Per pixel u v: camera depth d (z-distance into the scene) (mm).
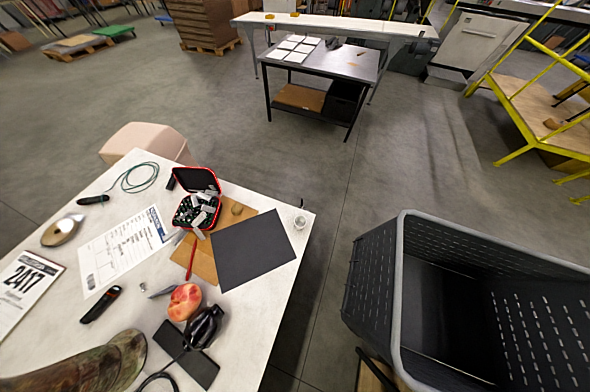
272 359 978
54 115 2207
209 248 542
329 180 1728
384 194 1657
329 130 2161
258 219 606
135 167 713
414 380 425
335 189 1671
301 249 556
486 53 2838
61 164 1735
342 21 2068
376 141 2082
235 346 414
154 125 1036
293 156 1891
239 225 588
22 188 1555
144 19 4971
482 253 763
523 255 651
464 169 1884
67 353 389
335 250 1351
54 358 382
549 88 3284
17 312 421
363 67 1481
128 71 2968
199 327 367
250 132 2091
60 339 402
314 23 2018
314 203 1579
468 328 917
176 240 551
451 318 944
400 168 1853
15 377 223
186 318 400
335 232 1433
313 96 2147
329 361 980
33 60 3213
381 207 1576
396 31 1802
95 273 488
